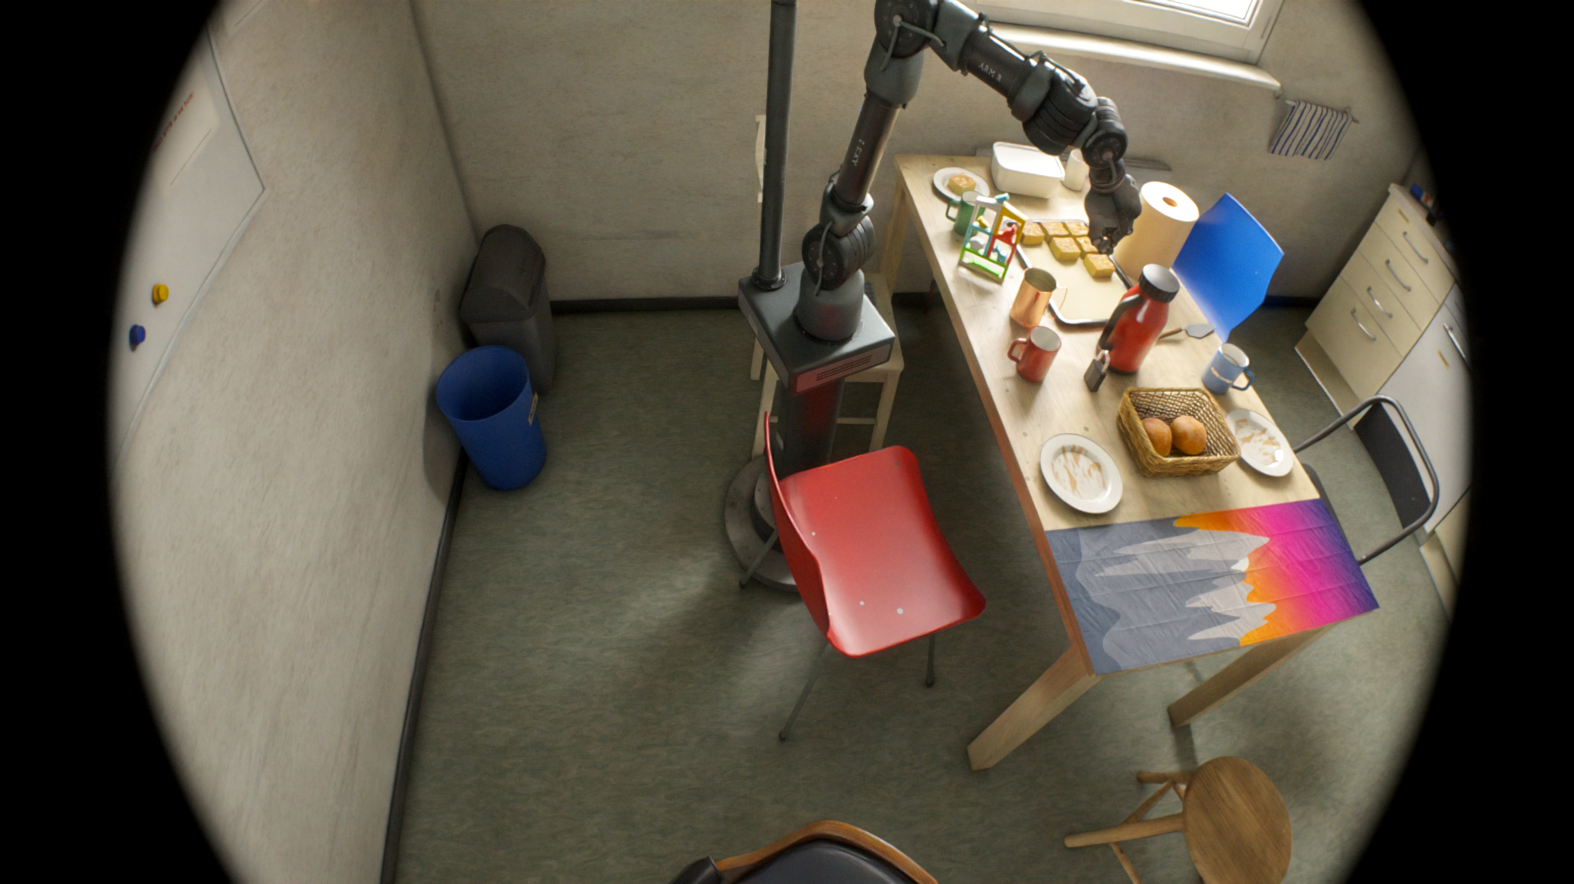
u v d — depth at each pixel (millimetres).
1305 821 1562
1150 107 2193
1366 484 2370
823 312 1338
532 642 1742
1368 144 2359
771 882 806
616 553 1932
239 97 936
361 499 1395
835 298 1318
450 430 1961
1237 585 1165
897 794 1588
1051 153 891
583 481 2077
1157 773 1546
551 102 1935
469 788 1497
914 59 973
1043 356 1390
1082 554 1184
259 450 1029
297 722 1076
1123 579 1157
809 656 1791
